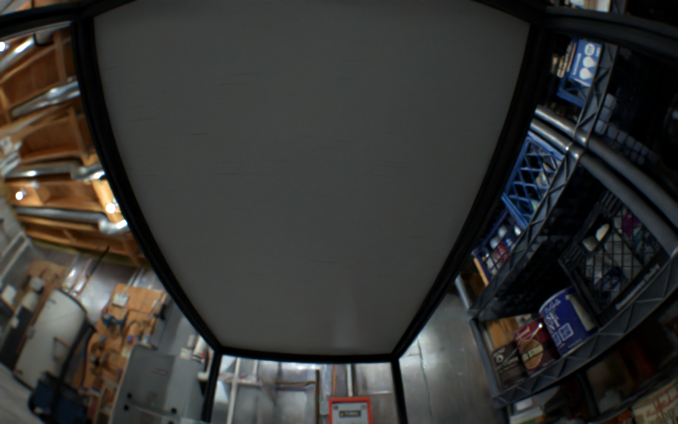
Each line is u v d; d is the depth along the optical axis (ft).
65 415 2.073
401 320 2.809
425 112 1.335
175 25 0.934
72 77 4.305
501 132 1.390
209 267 2.112
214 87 1.188
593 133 1.548
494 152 1.478
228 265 2.093
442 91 1.255
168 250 1.971
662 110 1.340
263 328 2.862
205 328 2.844
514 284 3.070
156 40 0.962
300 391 6.835
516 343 2.438
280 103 1.281
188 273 2.174
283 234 1.876
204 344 5.063
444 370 7.601
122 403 3.149
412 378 7.393
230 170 1.520
